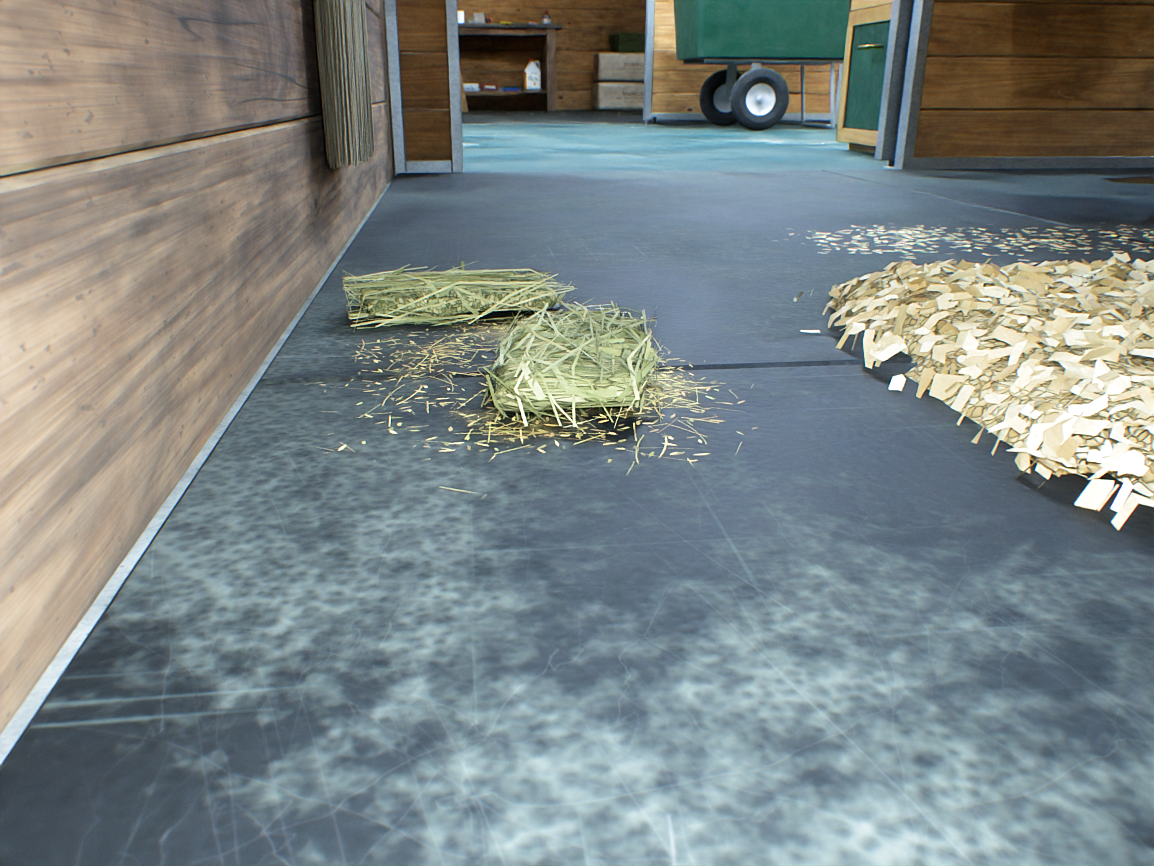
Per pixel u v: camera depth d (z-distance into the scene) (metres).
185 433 0.542
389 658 0.354
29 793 0.285
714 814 0.278
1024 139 2.570
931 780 0.292
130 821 0.275
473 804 0.282
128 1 0.472
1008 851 0.265
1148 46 2.521
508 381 0.606
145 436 0.475
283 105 0.885
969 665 0.350
